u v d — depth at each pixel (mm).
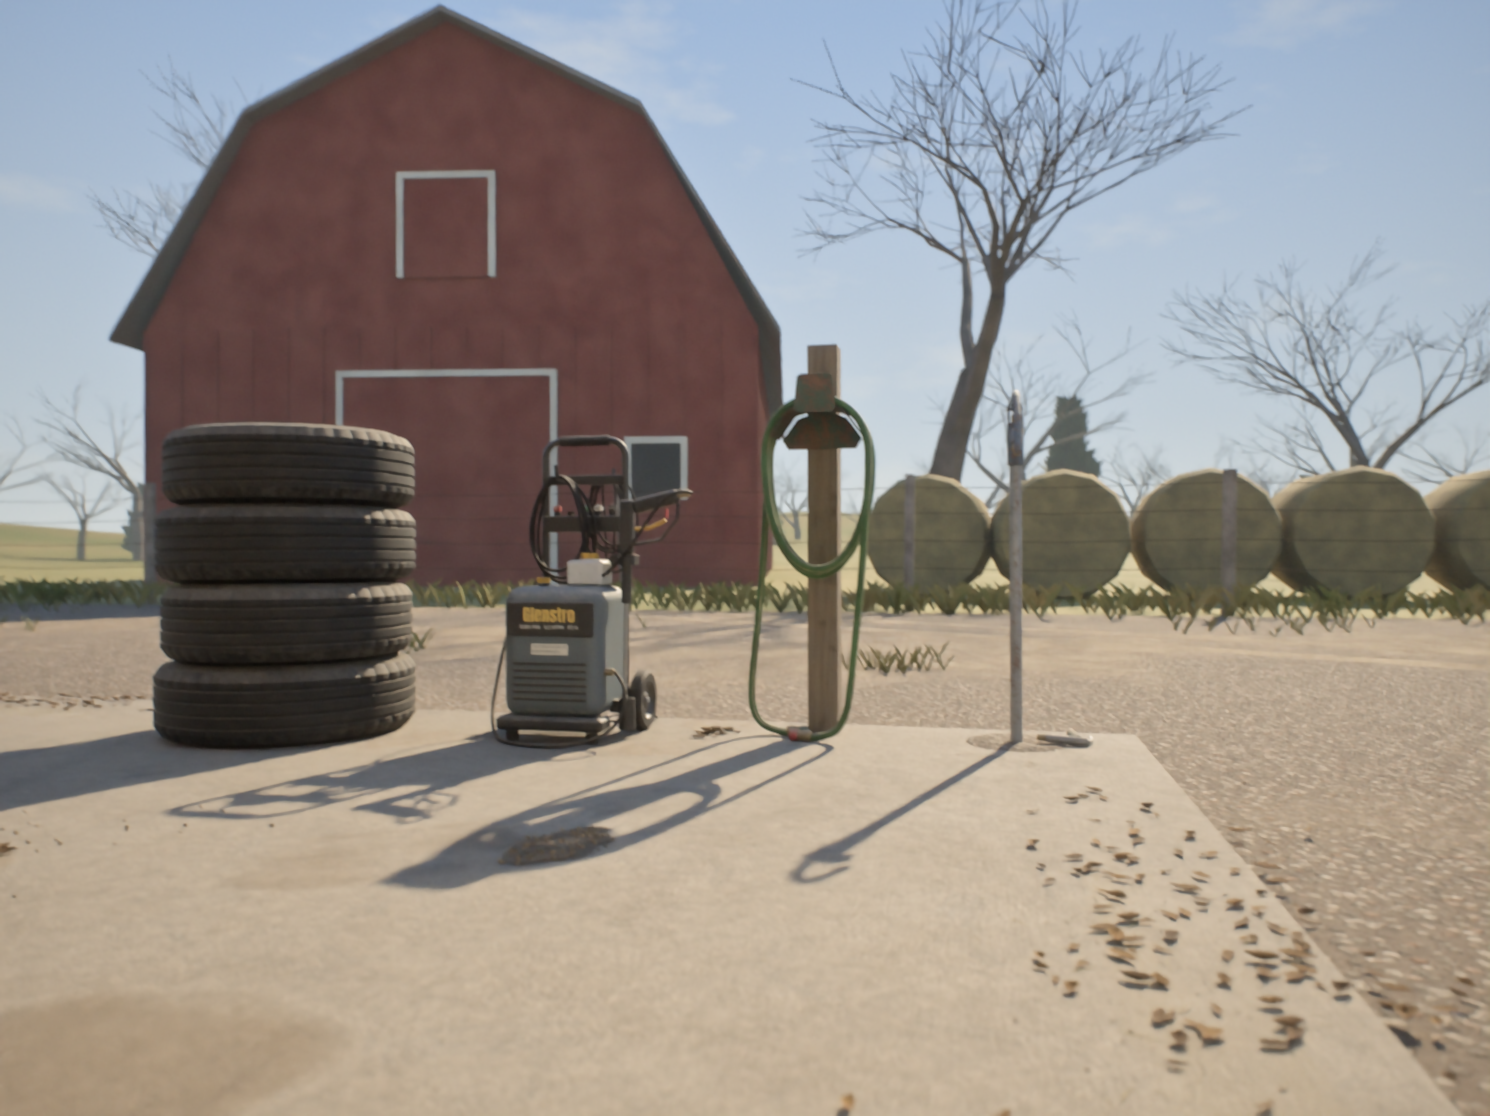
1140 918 1552
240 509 2890
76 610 10042
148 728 3241
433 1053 1139
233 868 1806
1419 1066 1109
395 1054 1137
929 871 1780
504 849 1916
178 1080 1083
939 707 3722
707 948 1437
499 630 7390
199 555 2888
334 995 1288
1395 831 2077
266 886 1708
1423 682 4410
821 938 1473
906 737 3057
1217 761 2765
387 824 2094
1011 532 2961
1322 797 2362
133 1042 1167
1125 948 1435
